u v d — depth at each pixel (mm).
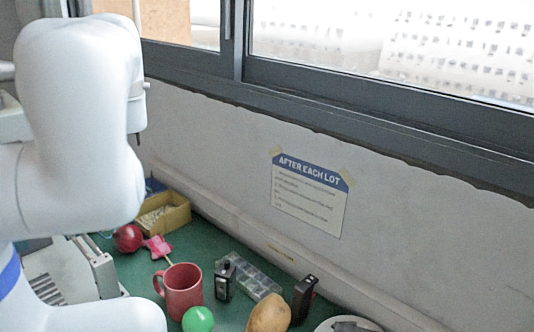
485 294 500
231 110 778
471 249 495
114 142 230
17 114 1106
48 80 197
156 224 871
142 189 274
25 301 297
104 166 230
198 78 829
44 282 681
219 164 880
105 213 244
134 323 333
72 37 205
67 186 225
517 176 424
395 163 540
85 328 319
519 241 444
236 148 810
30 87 199
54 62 197
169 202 1014
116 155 235
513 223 443
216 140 855
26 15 1690
